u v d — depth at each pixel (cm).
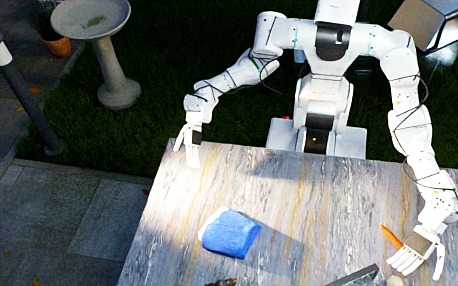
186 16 373.5
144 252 165.7
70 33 263.8
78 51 350.8
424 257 147.4
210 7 374.9
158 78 324.5
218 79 185.2
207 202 177.6
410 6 251.9
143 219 174.2
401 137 164.7
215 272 159.8
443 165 267.9
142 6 379.0
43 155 289.0
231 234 163.4
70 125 299.4
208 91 182.8
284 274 158.4
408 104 163.0
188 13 375.9
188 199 178.9
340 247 163.8
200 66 332.1
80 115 307.3
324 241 165.5
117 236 251.3
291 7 367.3
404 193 176.7
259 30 160.7
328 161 187.6
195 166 178.6
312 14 359.5
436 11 241.1
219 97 311.8
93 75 329.7
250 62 189.4
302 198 177.0
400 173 182.5
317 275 157.7
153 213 175.6
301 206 174.8
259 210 174.5
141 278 159.7
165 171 187.8
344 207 173.9
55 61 344.6
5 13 383.7
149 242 168.1
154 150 281.5
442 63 266.9
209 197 179.0
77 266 241.6
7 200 269.2
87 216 260.0
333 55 155.4
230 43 350.4
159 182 184.5
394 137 167.5
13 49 354.8
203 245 163.6
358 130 242.2
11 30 369.8
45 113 306.4
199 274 159.6
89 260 243.4
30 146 284.3
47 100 319.2
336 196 177.0
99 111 305.5
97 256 244.5
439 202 145.2
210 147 194.7
